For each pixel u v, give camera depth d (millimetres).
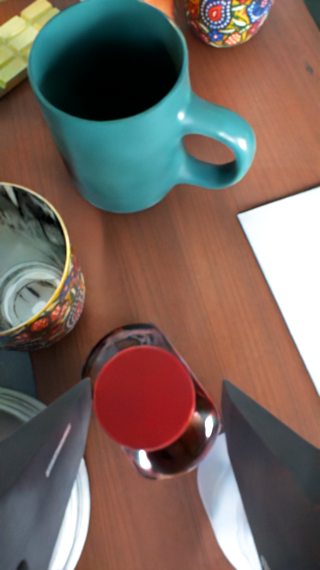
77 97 258
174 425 73
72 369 251
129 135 192
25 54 314
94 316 260
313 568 66
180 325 257
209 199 282
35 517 81
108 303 262
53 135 216
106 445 237
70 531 213
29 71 192
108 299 263
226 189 284
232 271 266
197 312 259
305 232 270
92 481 232
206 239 273
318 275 261
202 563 218
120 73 254
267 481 84
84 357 253
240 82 311
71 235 277
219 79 312
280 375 246
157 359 77
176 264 269
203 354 251
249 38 323
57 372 251
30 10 328
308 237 269
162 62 230
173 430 73
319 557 64
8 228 227
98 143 196
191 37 325
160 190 261
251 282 264
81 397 107
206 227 276
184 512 226
